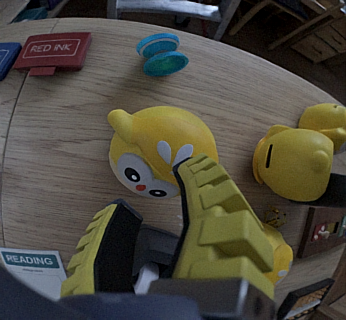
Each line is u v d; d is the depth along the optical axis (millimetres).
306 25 754
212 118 252
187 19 915
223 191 54
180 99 240
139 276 184
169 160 131
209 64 249
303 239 307
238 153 264
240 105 263
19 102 185
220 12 488
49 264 198
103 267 59
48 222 201
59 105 201
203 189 62
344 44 846
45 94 195
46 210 201
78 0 791
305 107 303
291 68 1246
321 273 355
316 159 167
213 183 64
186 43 239
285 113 288
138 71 224
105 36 209
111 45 212
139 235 198
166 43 185
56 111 200
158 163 132
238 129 263
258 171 241
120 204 101
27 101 188
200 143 138
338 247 367
